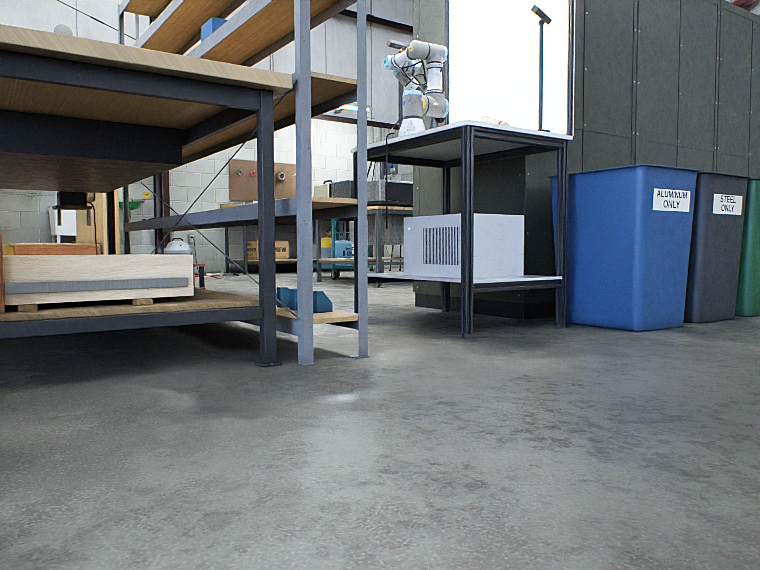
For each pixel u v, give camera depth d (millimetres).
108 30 8047
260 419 1292
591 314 2789
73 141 2213
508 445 1116
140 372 1786
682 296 2735
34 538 764
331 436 1173
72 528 791
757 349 2144
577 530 781
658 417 1296
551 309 3161
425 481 946
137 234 8210
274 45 2506
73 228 7236
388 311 3466
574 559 708
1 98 1928
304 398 1470
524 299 3042
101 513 836
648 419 1281
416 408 1375
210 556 718
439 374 1742
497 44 3066
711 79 3962
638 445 1114
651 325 2633
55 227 7146
